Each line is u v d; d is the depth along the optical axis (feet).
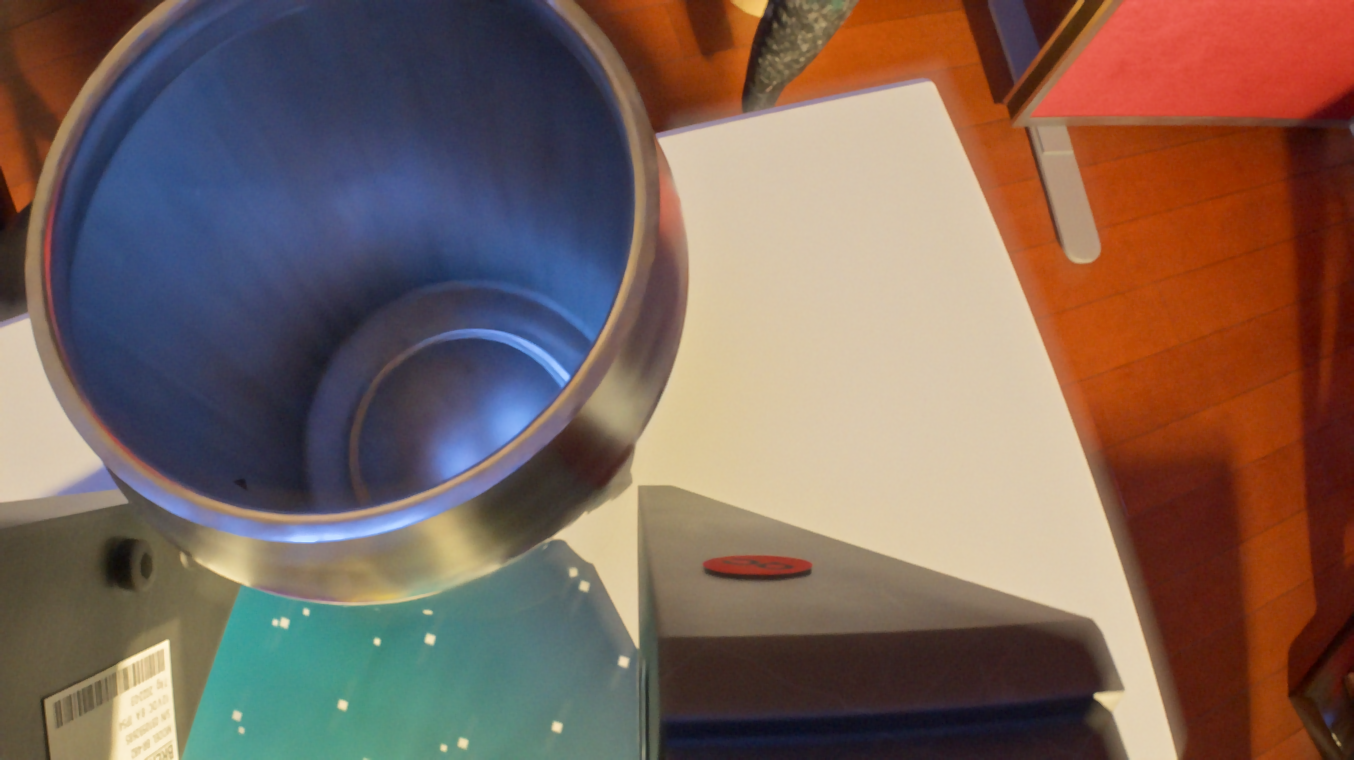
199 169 0.359
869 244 0.688
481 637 0.583
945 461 0.650
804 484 0.637
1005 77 3.471
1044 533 0.643
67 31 3.182
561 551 0.339
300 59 0.351
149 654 0.331
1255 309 3.323
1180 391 3.195
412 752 0.560
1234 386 3.225
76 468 0.592
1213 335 3.271
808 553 0.247
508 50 0.356
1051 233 3.307
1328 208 3.504
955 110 3.404
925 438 0.653
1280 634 2.989
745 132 0.703
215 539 0.253
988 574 0.631
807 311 0.669
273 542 0.248
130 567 0.310
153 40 0.261
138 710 0.318
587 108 0.362
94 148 0.261
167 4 0.262
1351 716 2.781
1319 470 3.174
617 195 0.403
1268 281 3.365
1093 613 0.630
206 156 0.358
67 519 0.280
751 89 2.978
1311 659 2.973
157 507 0.256
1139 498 3.073
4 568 0.241
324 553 0.251
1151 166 3.439
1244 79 3.088
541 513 0.272
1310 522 3.114
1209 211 3.416
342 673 0.569
